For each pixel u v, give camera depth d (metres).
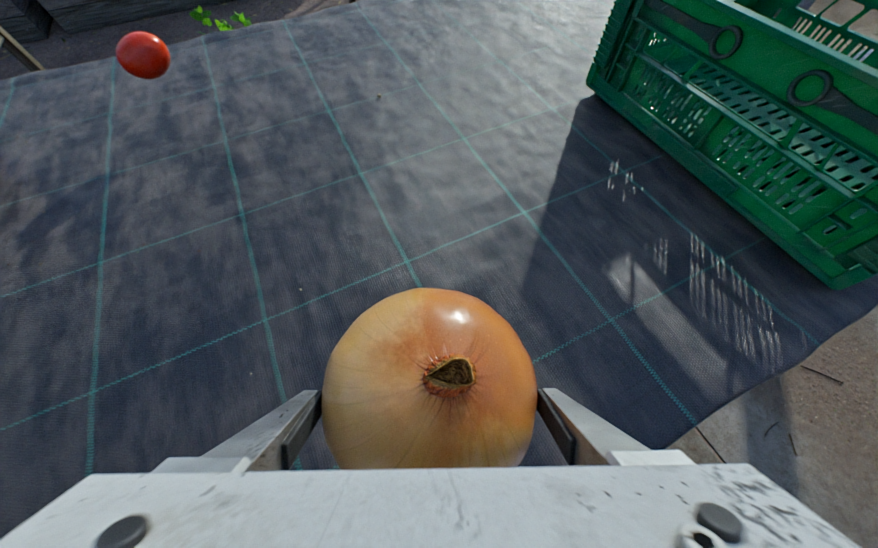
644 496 0.056
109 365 0.293
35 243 0.364
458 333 0.115
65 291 0.332
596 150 0.428
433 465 0.100
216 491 0.056
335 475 0.060
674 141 0.396
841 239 0.290
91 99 0.506
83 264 0.349
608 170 0.409
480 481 0.059
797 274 0.329
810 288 0.321
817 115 0.282
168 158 0.434
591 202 0.383
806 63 0.276
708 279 0.328
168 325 0.312
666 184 0.395
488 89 0.503
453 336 0.114
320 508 0.053
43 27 2.248
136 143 0.450
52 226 0.377
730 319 0.306
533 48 0.565
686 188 0.391
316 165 0.423
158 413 0.271
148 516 0.051
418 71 0.533
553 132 0.449
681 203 0.380
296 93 0.506
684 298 0.317
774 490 0.058
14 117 0.486
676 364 0.285
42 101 0.506
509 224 0.367
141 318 0.316
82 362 0.294
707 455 0.918
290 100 0.496
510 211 0.377
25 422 0.269
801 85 0.284
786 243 0.332
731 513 0.051
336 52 0.569
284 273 0.339
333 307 0.319
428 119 0.467
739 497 0.056
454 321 0.119
